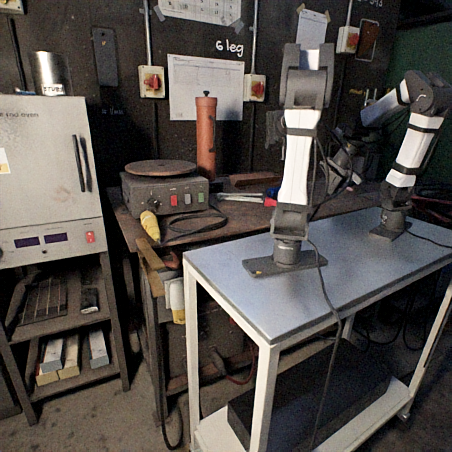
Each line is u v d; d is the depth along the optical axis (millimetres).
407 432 1192
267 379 504
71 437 1146
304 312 530
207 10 1388
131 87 1365
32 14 1122
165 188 989
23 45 1143
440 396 1348
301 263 678
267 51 1593
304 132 544
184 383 1202
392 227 874
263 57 1595
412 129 768
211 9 1394
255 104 1675
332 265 693
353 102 1995
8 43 1121
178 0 1320
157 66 1323
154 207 996
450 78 1753
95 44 1235
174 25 1350
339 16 1711
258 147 1787
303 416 921
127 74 1339
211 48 1459
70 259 1528
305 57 566
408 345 1645
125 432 1170
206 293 1213
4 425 1180
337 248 779
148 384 1379
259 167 1845
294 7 1570
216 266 676
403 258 734
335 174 1031
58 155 857
